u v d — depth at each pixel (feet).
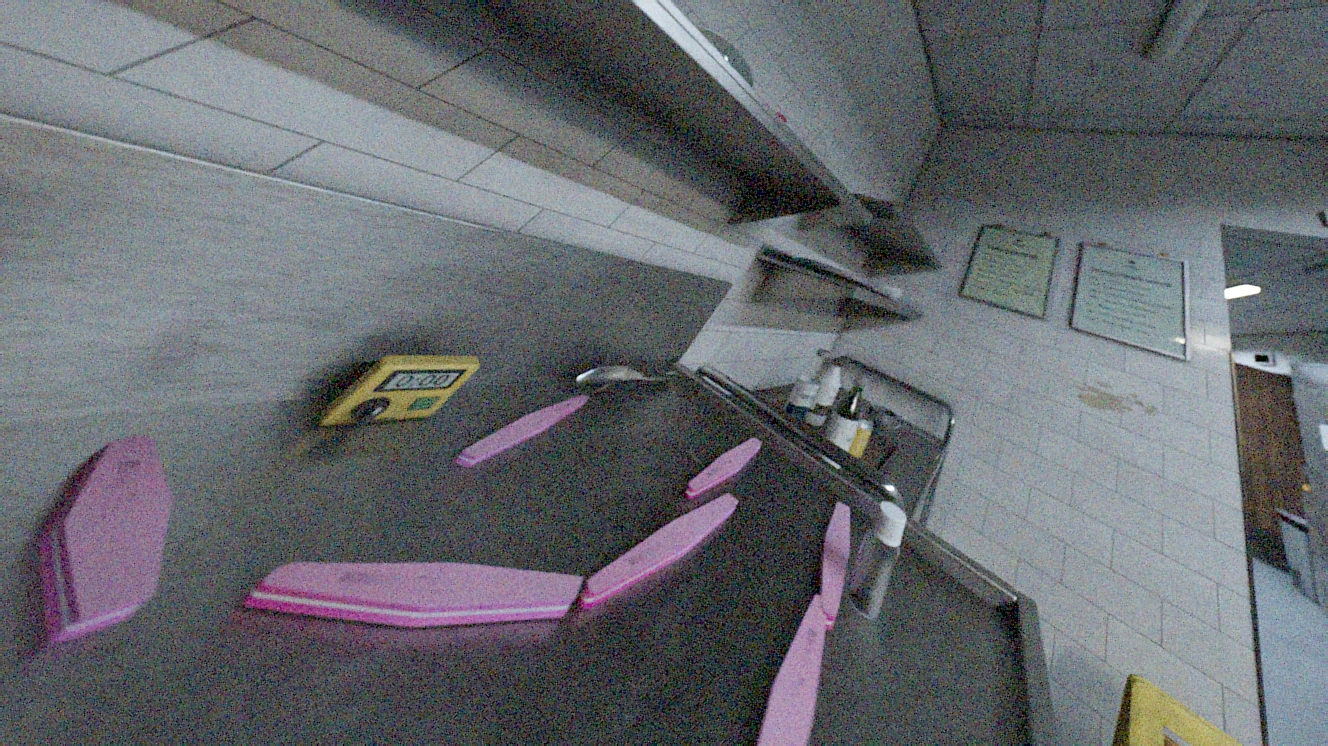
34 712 0.450
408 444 1.042
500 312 1.450
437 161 1.250
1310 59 3.532
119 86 0.803
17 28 0.714
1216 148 4.758
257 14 0.919
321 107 1.029
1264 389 11.535
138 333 0.848
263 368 1.005
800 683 0.750
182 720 0.480
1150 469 3.034
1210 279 3.799
